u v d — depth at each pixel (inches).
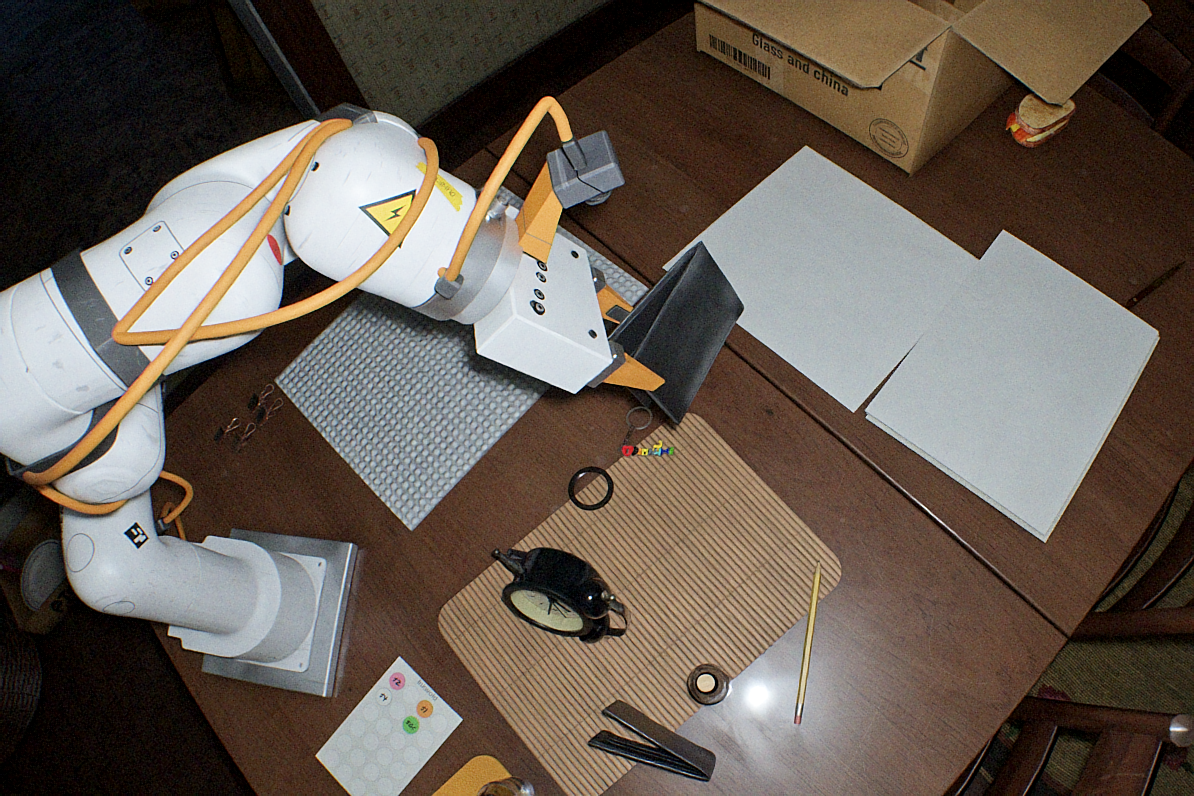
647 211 35.99
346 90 59.99
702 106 38.75
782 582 29.29
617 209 36.04
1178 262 35.54
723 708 27.64
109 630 55.95
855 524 30.34
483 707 27.43
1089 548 29.99
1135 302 34.10
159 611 20.06
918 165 36.54
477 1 64.64
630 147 37.60
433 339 33.17
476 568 29.46
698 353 21.62
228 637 24.45
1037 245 35.61
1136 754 21.75
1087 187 37.18
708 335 21.78
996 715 27.53
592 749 26.82
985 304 33.96
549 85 79.48
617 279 34.51
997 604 29.15
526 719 27.16
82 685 53.89
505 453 31.30
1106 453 31.57
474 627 28.42
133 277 10.86
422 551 29.66
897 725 27.43
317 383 32.33
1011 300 34.08
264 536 29.06
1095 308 34.05
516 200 36.31
